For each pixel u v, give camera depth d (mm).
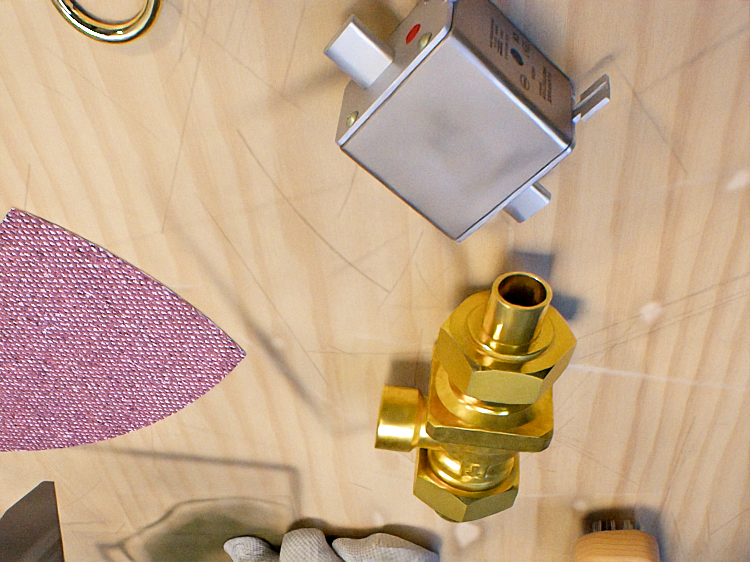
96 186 332
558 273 334
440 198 281
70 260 359
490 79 250
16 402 436
